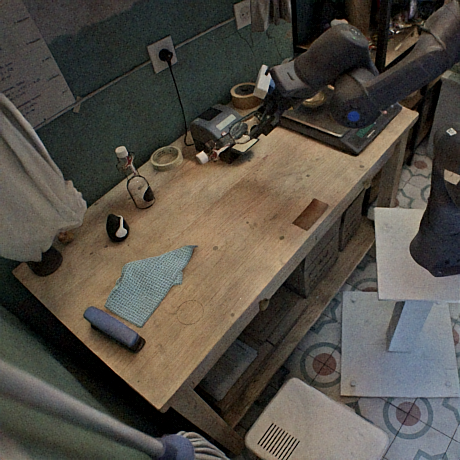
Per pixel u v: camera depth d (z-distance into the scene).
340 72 0.772
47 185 0.663
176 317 0.832
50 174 0.658
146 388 0.735
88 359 1.288
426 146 2.493
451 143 0.849
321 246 1.415
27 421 0.345
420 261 1.101
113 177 1.067
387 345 1.659
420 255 1.093
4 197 0.602
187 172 1.112
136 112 1.031
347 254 1.687
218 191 1.064
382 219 1.212
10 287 0.916
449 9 0.644
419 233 1.067
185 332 0.811
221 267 0.913
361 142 1.160
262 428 1.146
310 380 1.577
